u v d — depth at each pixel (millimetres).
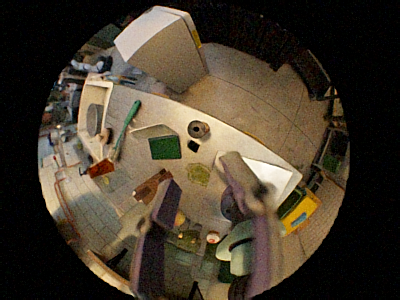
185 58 570
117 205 475
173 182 73
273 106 882
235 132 277
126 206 502
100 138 348
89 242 190
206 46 844
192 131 223
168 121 319
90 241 198
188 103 1139
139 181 435
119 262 205
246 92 932
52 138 334
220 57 865
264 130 993
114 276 86
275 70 704
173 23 222
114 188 543
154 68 522
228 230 365
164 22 215
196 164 335
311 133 770
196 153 325
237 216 211
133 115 330
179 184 375
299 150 895
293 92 727
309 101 660
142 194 339
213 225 398
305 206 455
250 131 1045
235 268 98
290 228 537
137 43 284
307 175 908
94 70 953
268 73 768
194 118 296
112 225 362
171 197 63
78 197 334
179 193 73
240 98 973
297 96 721
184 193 381
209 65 935
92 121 488
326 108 535
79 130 580
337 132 446
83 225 237
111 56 1160
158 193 62
